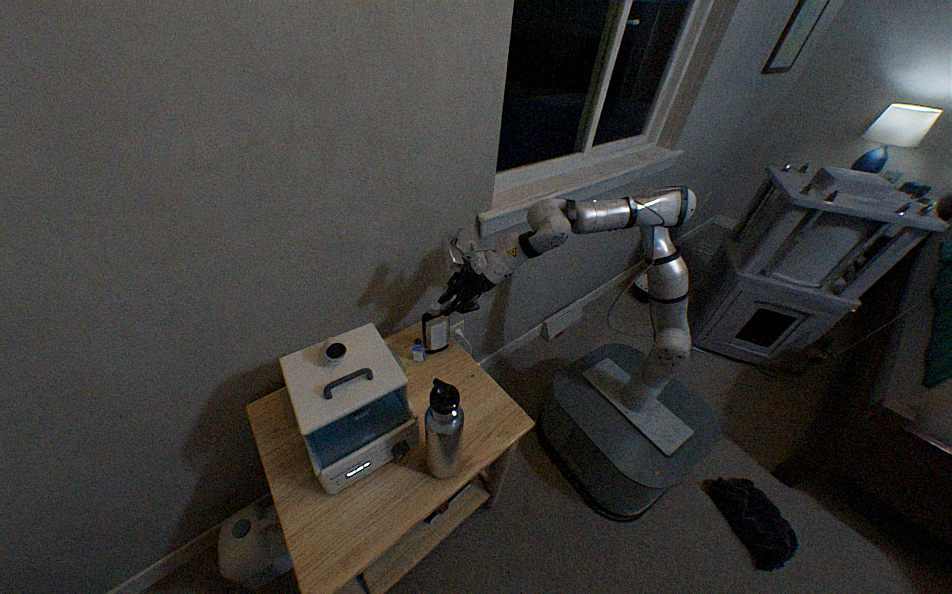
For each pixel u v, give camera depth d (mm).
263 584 933
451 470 633
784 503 1180
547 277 1479
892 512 1175
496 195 1078
